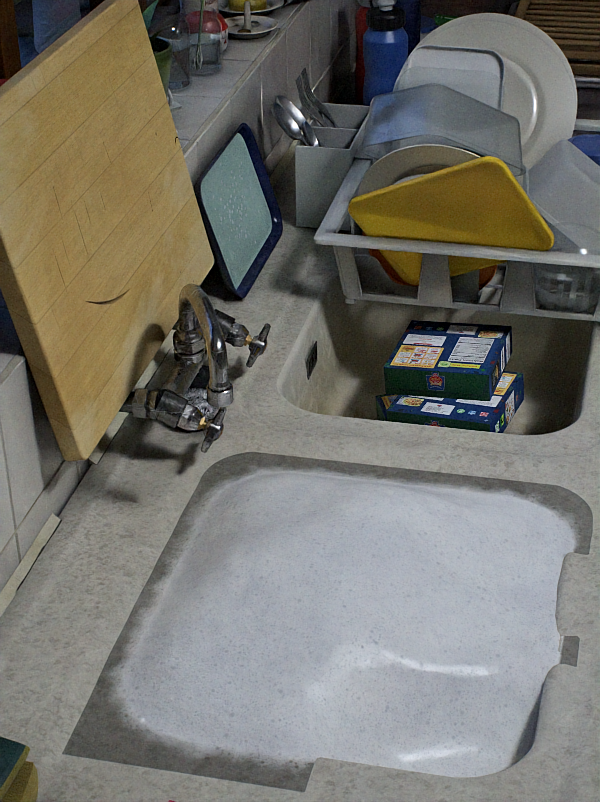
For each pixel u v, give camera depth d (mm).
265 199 2002
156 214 1592
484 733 1243
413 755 1223
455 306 1807
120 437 1568
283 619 1266
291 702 1203
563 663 1263
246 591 1297
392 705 1233
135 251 1531
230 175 1903
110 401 1441
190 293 1431
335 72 2539
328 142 2044
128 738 1196
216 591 1305
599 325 1784
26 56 2607
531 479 1502
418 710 1238
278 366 1713
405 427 1593
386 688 1235
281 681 1216
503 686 1255
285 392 1705
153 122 1608
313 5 2323
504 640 1288
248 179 1961
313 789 1144
